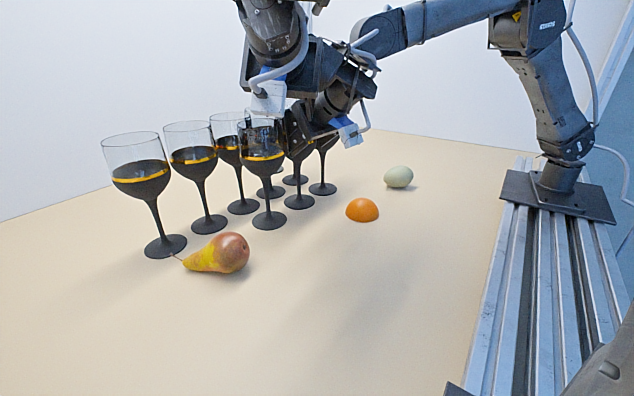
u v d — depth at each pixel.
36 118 0.646
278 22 0.256
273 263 0.509
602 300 0.376
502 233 0.509
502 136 1.020
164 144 0.902
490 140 1.046
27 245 0.567
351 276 0.478
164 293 0.451
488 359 0.316
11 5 0.573
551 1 0.408
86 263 0.517
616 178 1.193
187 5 0.848
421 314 0.409
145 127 0.842
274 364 0.349
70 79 0.676
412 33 0.412
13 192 0.648
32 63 0.618
